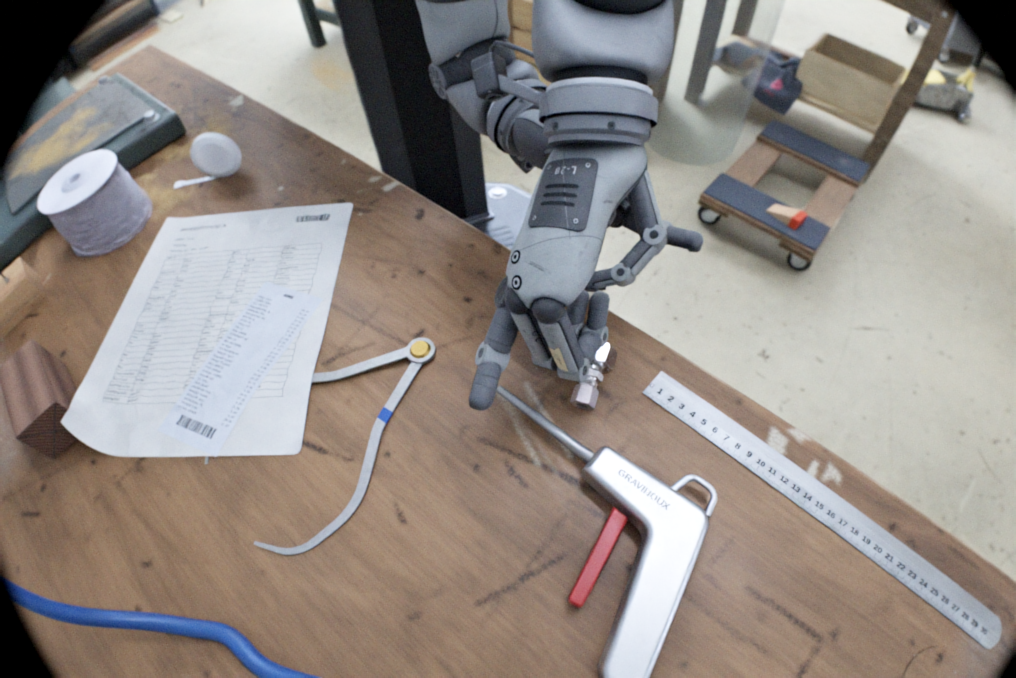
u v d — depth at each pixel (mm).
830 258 1578
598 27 232
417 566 321
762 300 1491
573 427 370
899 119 1528
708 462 353
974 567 305
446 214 489
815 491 339
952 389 1319
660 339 1424
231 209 505
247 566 321
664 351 402
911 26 2487
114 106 572
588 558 306
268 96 2169
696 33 2394
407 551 326
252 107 610
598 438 365
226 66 2366
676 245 402
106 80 623
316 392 389
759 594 307
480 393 300
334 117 2044
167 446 366
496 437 367
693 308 1479
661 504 314
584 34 230
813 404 1308
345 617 305
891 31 2537
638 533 329
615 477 324
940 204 1727
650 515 311
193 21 2759
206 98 632
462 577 317
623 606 287
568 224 254
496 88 298
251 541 330
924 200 1736
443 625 302
